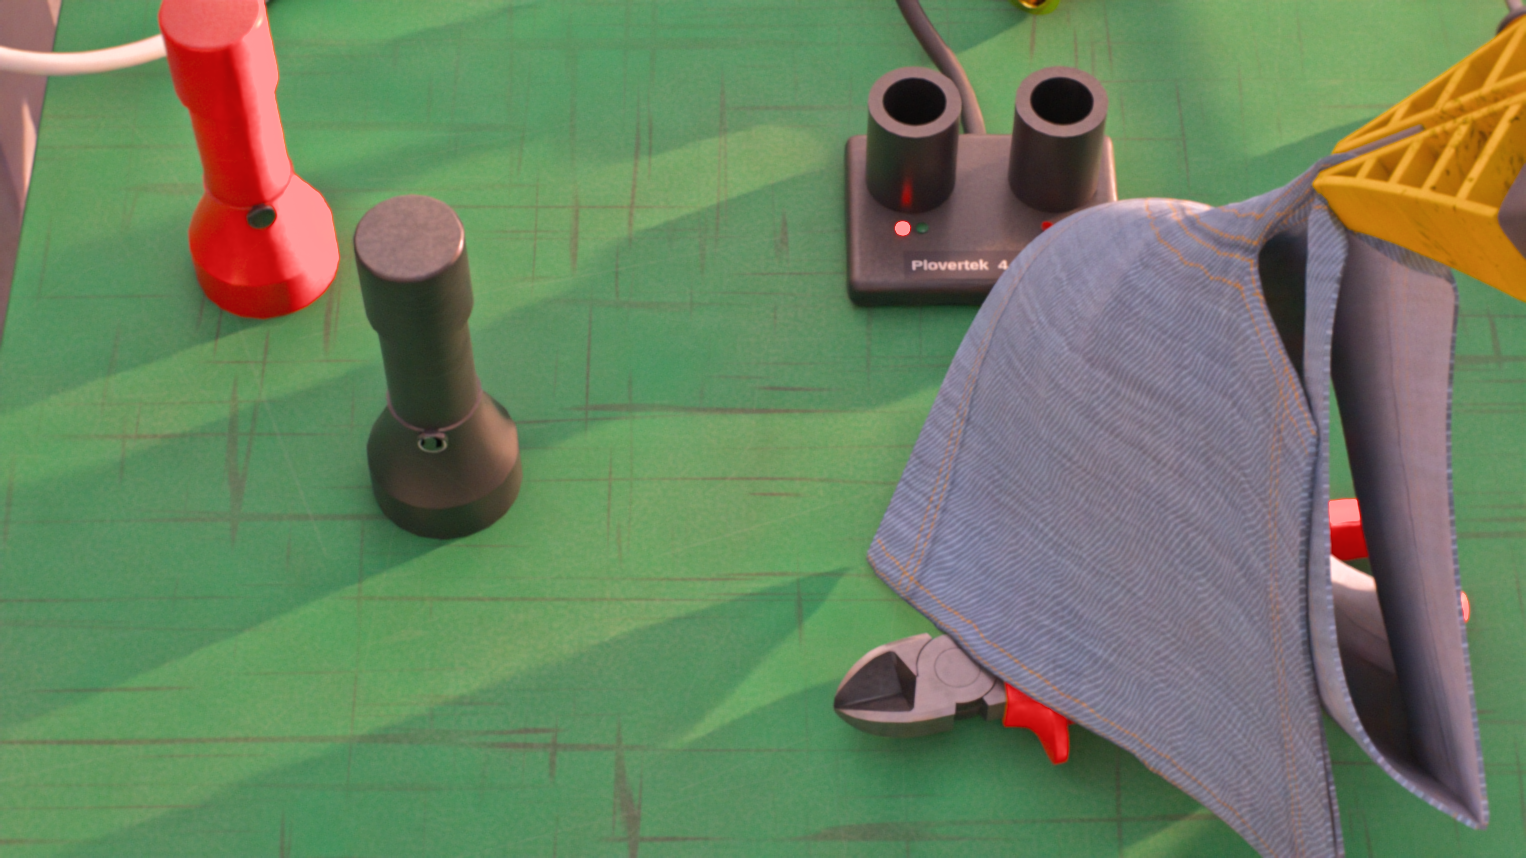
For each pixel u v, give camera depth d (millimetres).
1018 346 800
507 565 864
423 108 963
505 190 943
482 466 854
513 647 848
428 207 794
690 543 868
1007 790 822
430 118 960
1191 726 758
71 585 860
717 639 849
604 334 911
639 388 899
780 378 901
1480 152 590
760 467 883
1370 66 971
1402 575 669
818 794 821
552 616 854
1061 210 921
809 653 847
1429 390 627
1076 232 798
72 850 812
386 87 968
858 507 875
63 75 952
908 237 917
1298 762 694
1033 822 816
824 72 971
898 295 909
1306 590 655
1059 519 789
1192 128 957
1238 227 669
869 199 925
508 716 835
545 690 840
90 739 832
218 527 871
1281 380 649
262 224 890
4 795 822
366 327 913
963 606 828
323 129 958
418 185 944
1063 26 982
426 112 962
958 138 913
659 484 880
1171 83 968
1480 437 888
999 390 813
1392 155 610
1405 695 722
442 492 853
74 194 943
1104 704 792
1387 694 788
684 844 813
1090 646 791
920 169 905
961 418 839
